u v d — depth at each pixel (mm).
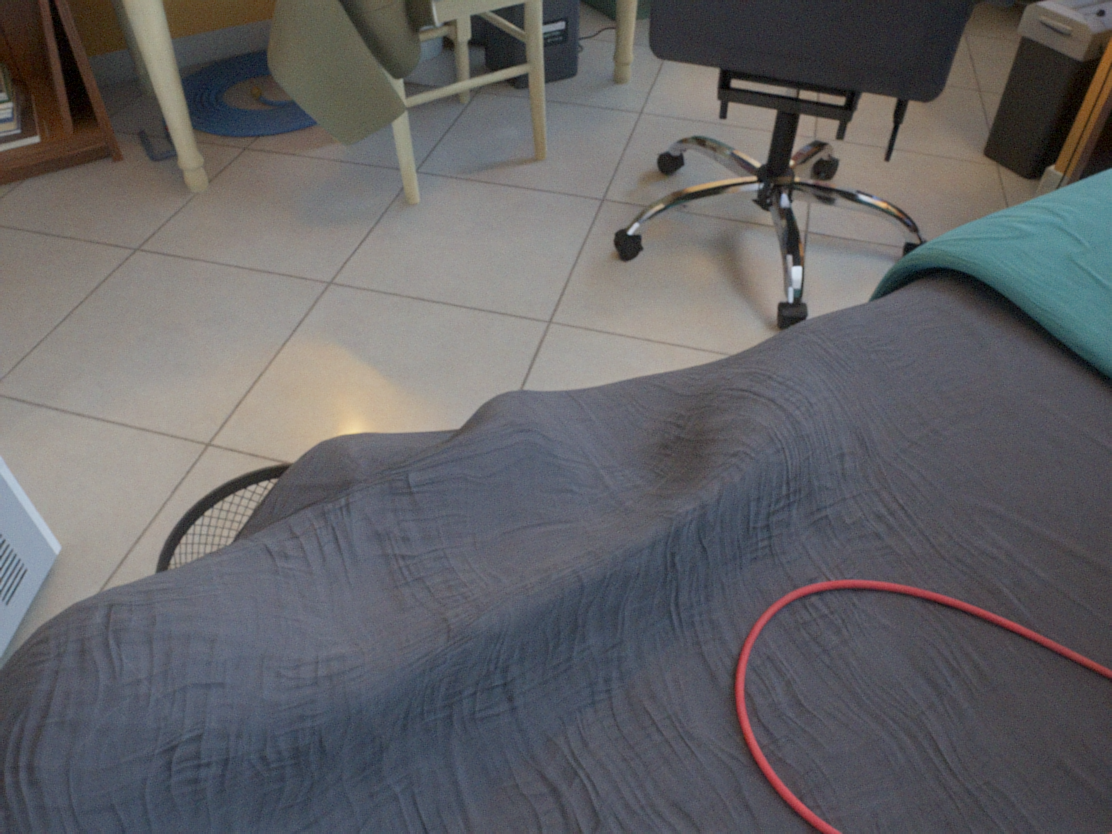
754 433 420
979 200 1909
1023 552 426
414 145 2058
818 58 1267
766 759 349
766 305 1620
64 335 1543
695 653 382
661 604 385
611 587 361
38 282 1660
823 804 336
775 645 387
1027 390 512
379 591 349
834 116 1353
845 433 461
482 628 326
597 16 2680
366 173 1961
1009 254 574
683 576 389
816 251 1752
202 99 2214
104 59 2274
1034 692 371
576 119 2162
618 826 330
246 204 1865
